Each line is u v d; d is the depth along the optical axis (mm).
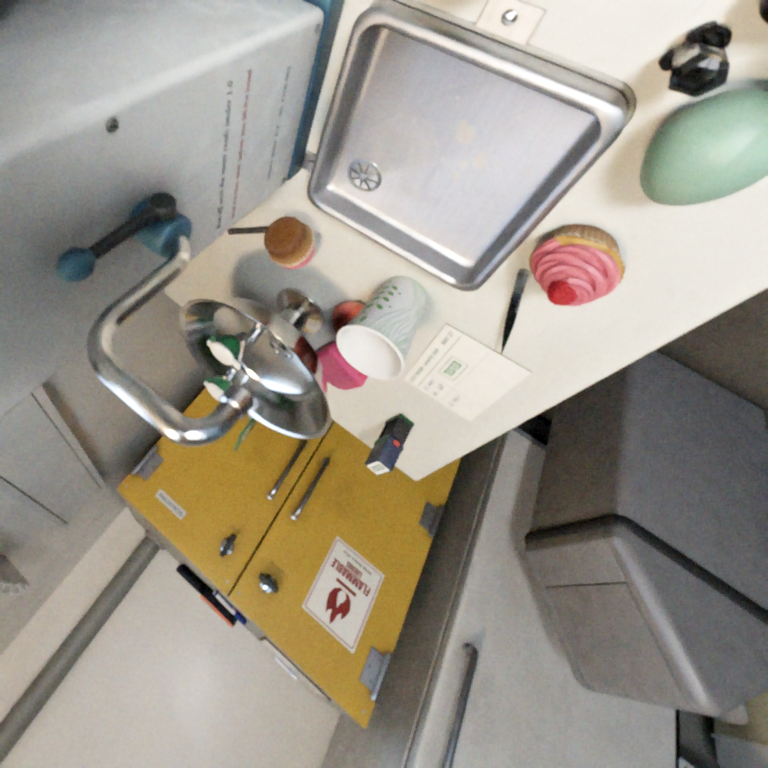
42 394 722
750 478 1038
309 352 518
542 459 1539
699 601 846
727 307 328
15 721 1265
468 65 331
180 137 271
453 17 320
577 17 281
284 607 1168
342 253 543
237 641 1573
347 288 577
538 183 351
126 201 261
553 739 1068
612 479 1016
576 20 283
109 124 214
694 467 1033
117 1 288
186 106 259
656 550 896
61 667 1353
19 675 1433
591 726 1095
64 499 1058
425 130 382
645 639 845
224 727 1429
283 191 540
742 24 242
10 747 1245
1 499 887
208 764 1372
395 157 415
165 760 1363
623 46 277
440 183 403
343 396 752
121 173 243
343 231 519
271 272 660
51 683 1329
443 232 432
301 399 637
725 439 1098
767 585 885
